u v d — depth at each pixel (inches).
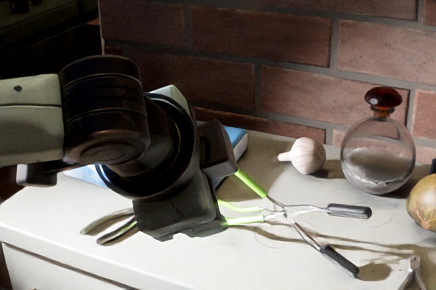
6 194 98.22
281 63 37.03
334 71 35.70
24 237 29.32
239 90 39.01
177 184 15.34
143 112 13.04
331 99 36.35
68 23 146.98
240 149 35.03
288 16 35.46
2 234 30.11
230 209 30.73
